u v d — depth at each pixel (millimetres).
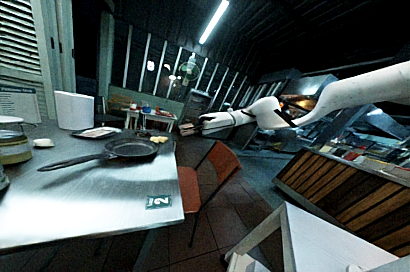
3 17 682
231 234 806
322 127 9573
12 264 475
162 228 740
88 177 307
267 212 1085
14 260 486
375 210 774
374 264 287
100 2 1660
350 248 315
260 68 3163
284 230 350
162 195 306
